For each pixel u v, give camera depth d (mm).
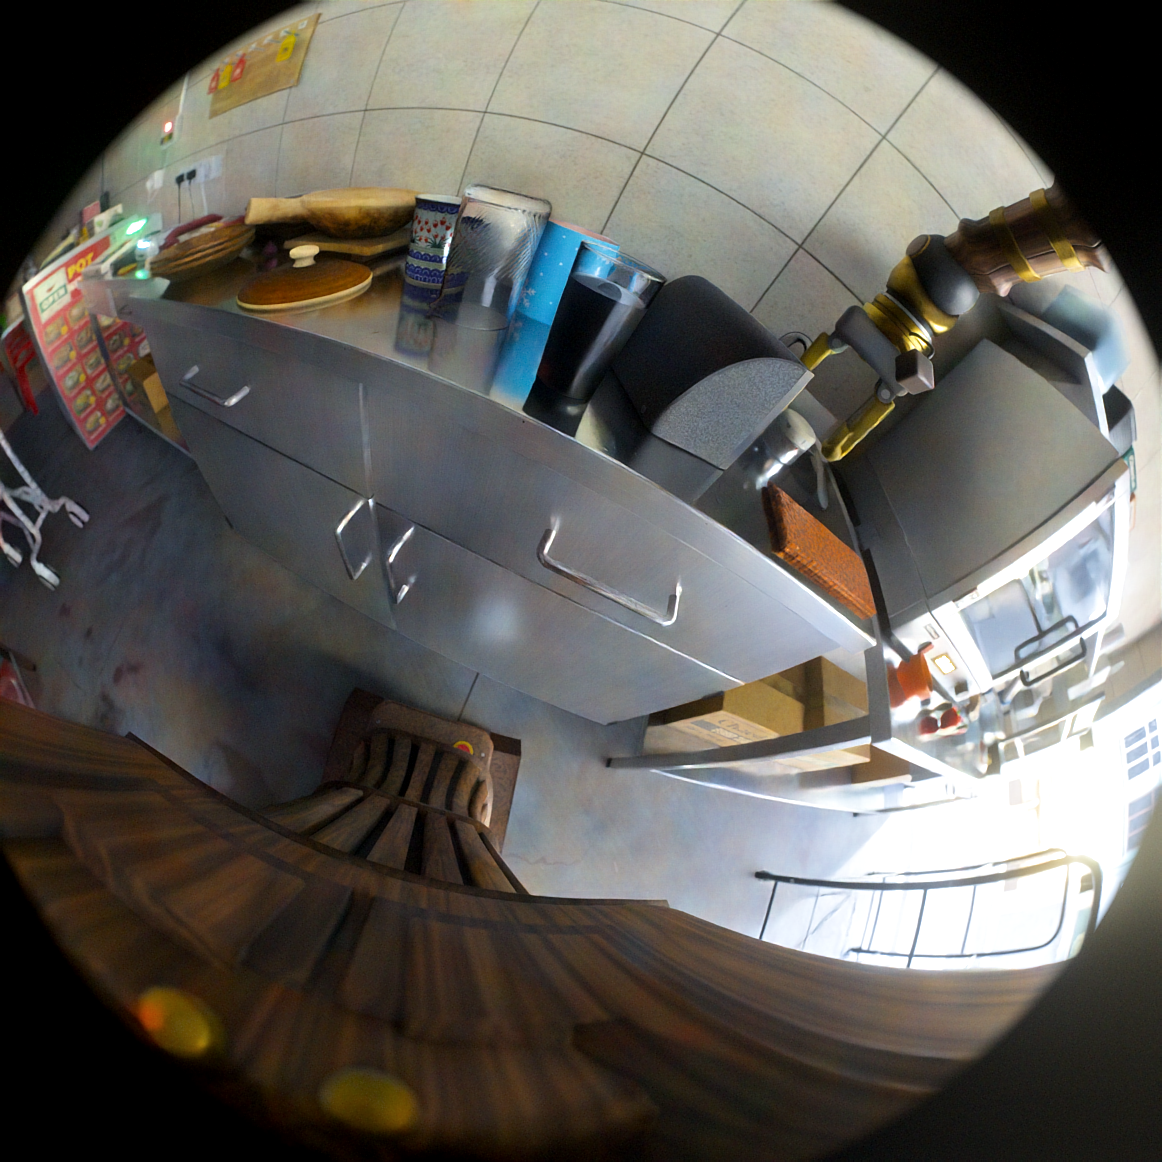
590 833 889
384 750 596
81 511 457
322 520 509
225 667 692
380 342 242
